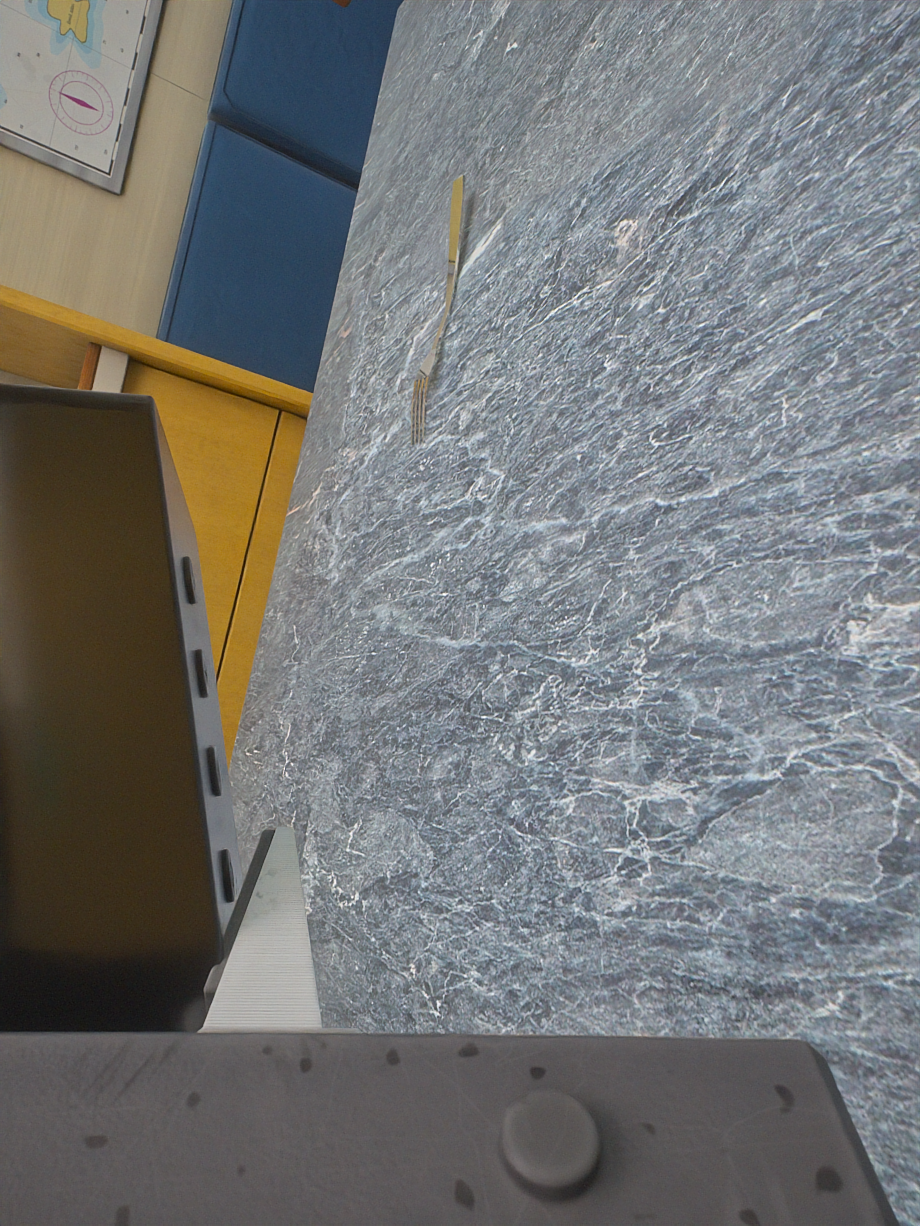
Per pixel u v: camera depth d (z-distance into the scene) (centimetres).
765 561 33.0
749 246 37.5
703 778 33.5
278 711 79.9
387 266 79.0
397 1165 5.1
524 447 50.7
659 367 41.2
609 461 43.1
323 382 89.2
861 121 33.5
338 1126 5.3
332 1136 5.2
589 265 48.6
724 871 31.7
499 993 41.9
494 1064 5.7
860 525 29.7
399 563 62.9
